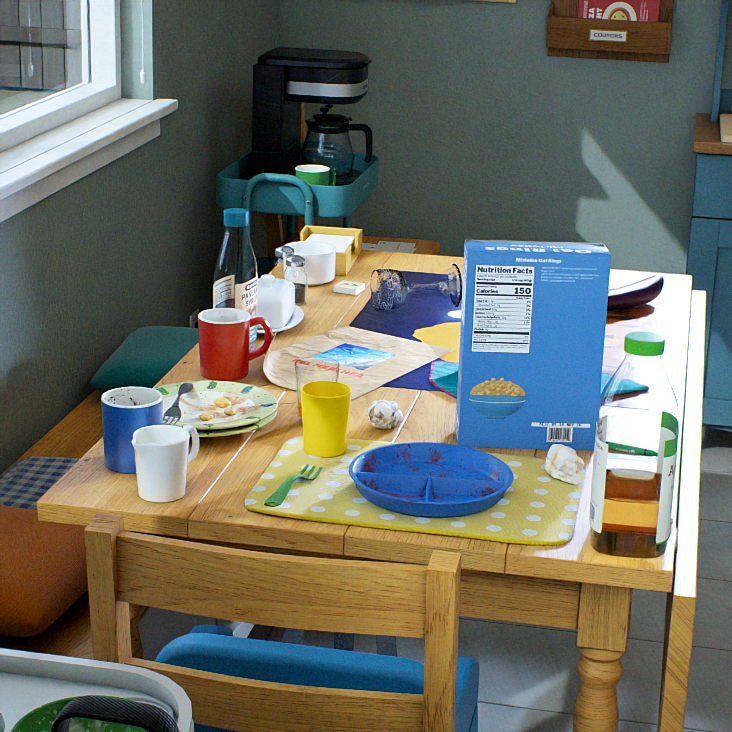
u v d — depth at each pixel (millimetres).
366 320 2910
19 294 3023
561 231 4722
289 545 2058
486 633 3418
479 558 2012
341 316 2931
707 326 4275
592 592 2056
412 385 2583
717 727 3088
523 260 2253
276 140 4030
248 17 4378
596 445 1983
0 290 2937
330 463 2256
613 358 2746
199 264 4138
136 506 2103
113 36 3604
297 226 4873
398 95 4697
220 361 2565
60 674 1622
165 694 1581
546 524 2081
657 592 3625
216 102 4157
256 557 1645
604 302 2272
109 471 2211
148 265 3742
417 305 3009
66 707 725
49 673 1625
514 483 2209
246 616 1667
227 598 1666
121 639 1731
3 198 2791
